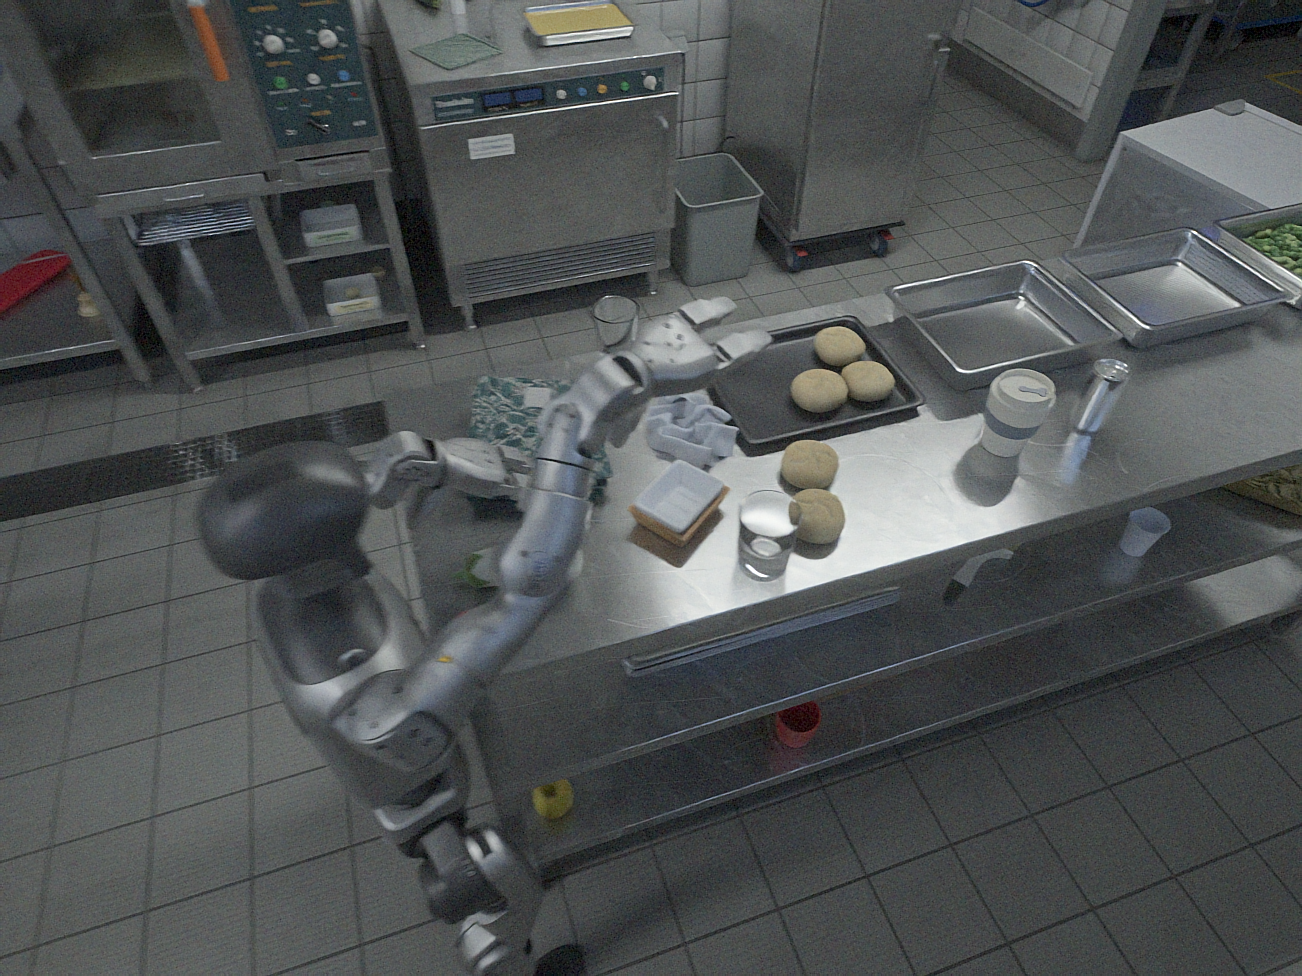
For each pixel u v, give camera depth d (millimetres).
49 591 2228
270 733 1952
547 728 1398
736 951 1641
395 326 3033
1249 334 1544
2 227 2965
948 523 1230
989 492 1273
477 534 1214
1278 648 2114
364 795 889
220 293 2892
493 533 1216
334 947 1645
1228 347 1517
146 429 2658
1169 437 1356
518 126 2480
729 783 1665
